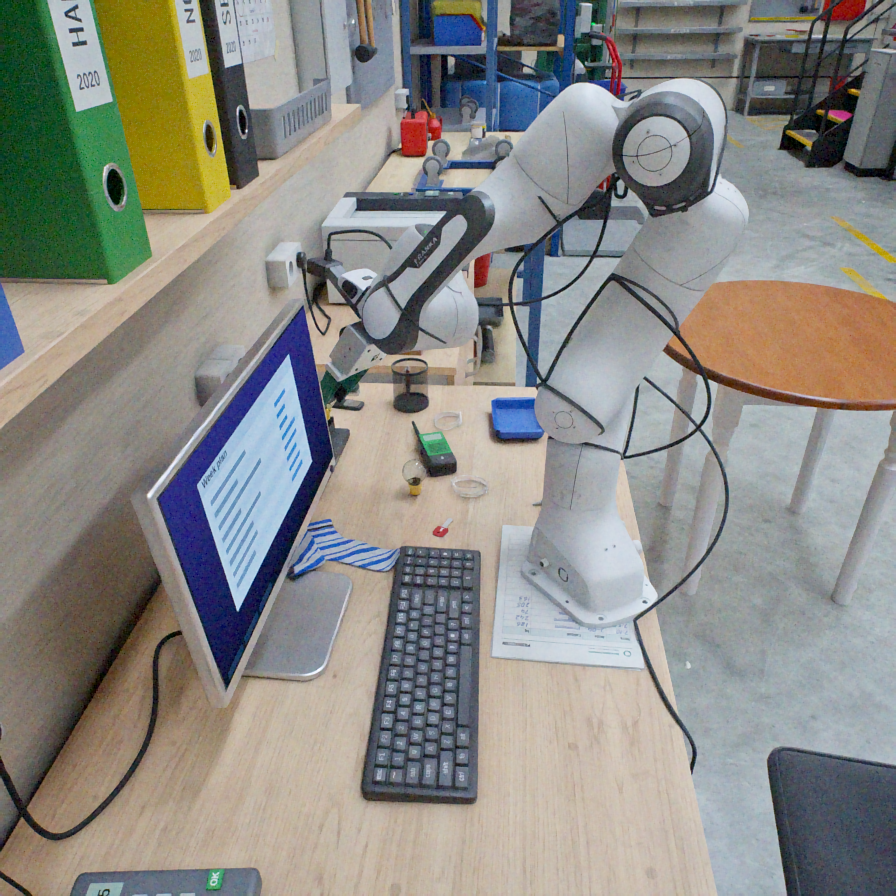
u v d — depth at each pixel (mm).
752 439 2904
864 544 2009
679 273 851
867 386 1681
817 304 2104
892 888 1033
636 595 1104
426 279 934
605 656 1030
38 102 479
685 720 1809
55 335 466
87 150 503
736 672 1932
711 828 1579
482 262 3690
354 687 995
